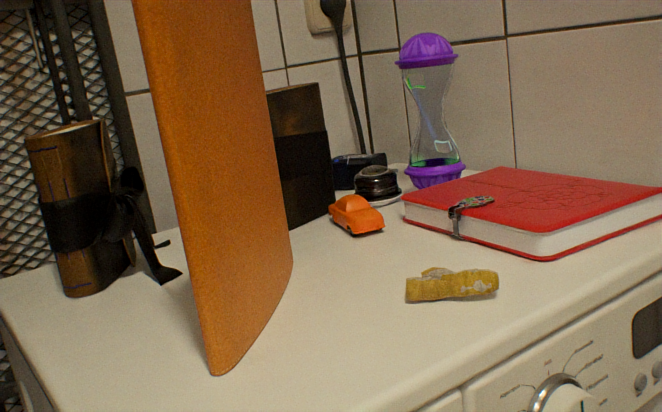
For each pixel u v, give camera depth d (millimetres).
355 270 563
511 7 789
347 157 866
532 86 794
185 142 380
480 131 883
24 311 589
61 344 501
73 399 411
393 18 966
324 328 458
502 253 550
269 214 516
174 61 372
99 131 647
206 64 411
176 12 377
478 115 878
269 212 516
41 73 773
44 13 768
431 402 390
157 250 721
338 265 583
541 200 581
